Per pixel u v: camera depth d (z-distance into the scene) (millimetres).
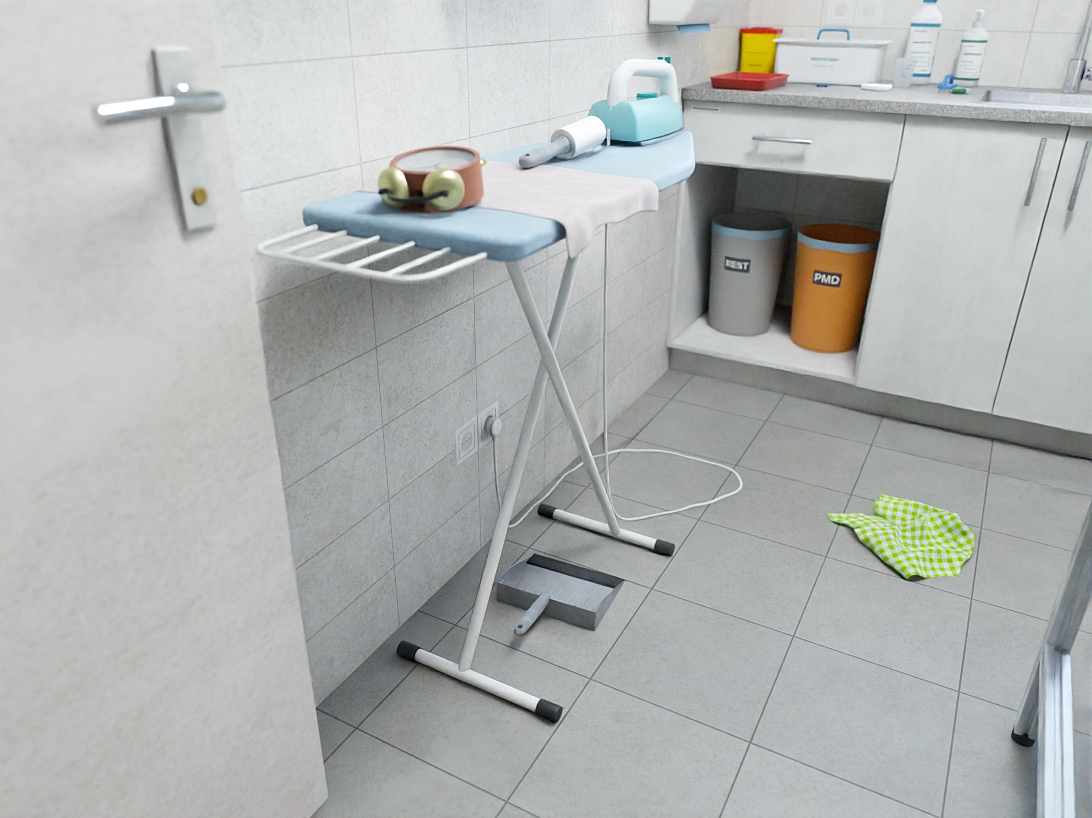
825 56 2467
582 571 1830
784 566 1859
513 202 1136
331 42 1165
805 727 1450
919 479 2202
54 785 853
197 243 862
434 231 1009
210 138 848
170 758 988
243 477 992
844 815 1294
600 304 2201
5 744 795
